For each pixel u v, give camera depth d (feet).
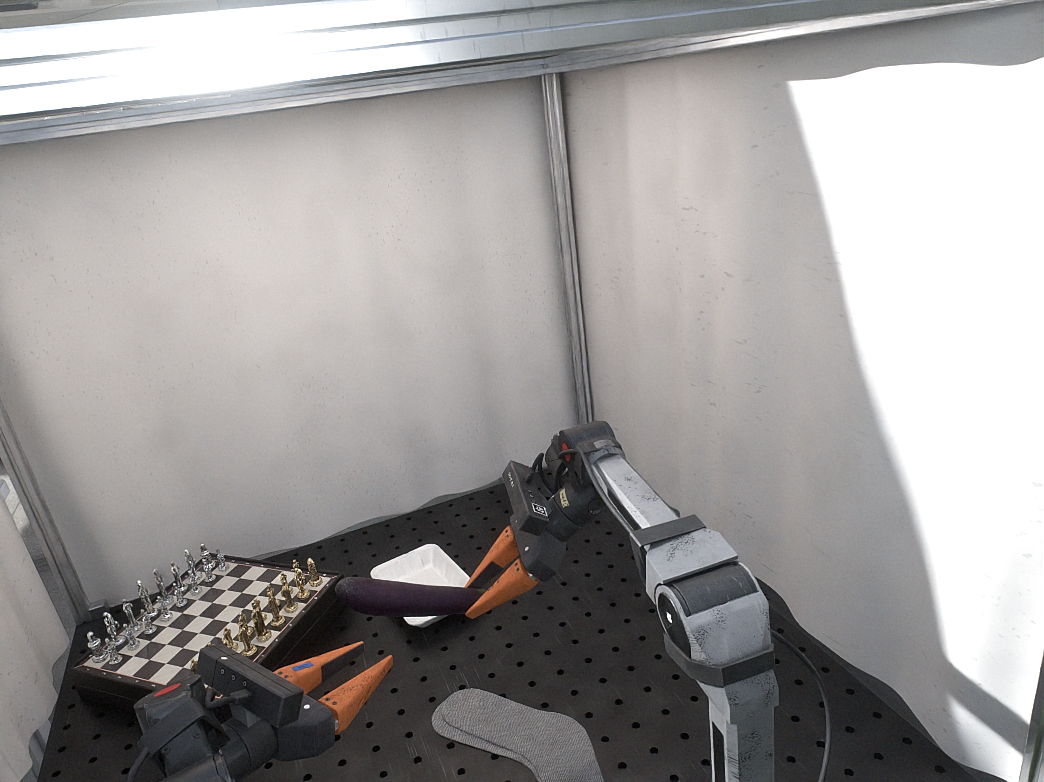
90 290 4.452
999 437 2.620
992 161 2.458
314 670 2.642
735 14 1.234
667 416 4.998
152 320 4.630
